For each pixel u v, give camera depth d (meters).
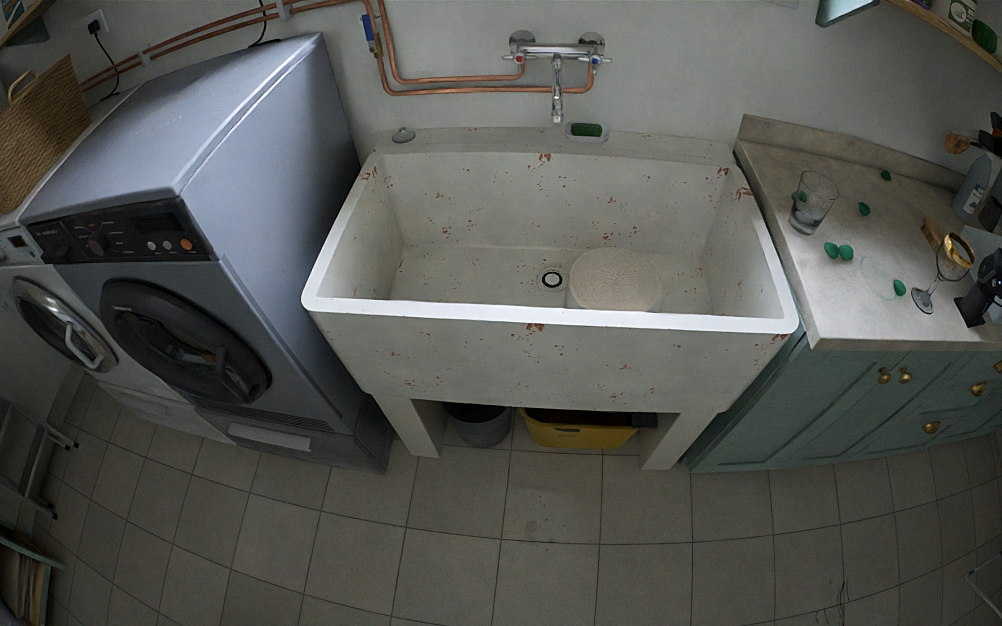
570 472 1.391
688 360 0.751
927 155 0.830
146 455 1.460
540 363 0.808
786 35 0.734
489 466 1.424
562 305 1.097
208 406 1.195
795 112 0.882
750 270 0.829
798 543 1.129
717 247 1.023
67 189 0.565
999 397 0.835
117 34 0.806
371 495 1.379
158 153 0.557
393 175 1.073
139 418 1.567
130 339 0.838
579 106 0.996
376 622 1.119
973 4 0.330
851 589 0.975
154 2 0.753
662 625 1.054
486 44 0.894
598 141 0.983
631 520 1.274
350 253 0.910
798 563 1.087
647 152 0.968
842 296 0.666
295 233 0.836
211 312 0.730
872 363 0.711
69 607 0.970
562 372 0.827
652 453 1.241
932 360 0.665
